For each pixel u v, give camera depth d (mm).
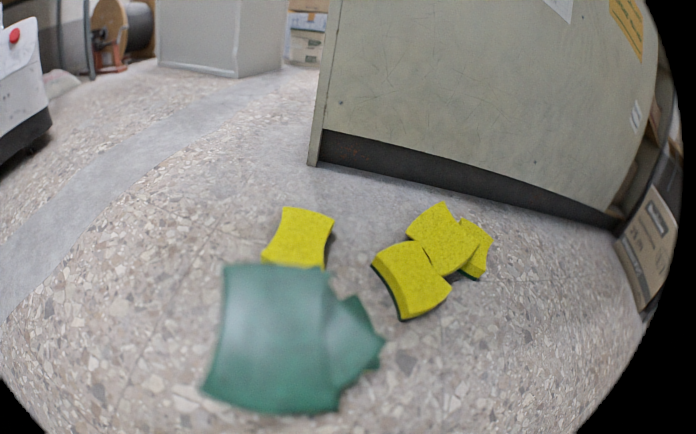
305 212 282
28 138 254
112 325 132
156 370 116
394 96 315
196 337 157
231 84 810
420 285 206
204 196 314
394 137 351
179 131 465
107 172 313
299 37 1168
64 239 181
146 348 130
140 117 508
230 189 336
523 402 70
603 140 203
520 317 175
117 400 70
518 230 322
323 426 104
